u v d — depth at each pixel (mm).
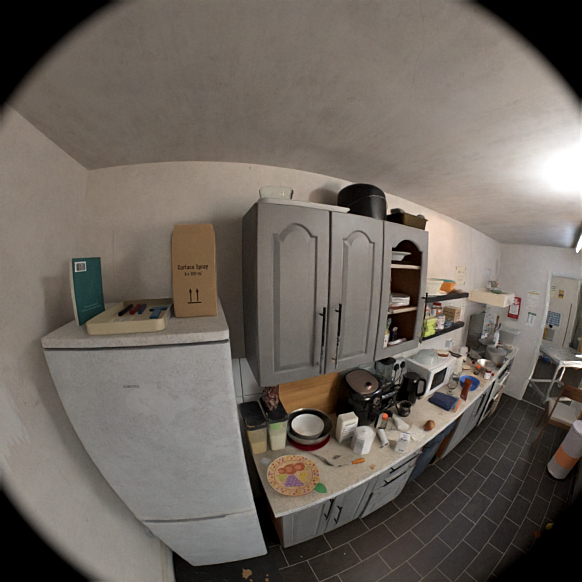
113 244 768
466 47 148
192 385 476
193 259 566
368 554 761
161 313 609
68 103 224
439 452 1449
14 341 274
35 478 176
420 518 961
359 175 1060
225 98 443
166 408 456
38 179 323
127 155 635
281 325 811
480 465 1267
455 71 228
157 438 454
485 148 488
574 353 1514
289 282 794
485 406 1677
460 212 1417
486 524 640
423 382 1439
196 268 573
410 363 1576
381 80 345
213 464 532
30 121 181
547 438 1095
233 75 350
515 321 2238
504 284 2415
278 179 1017
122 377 403
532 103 180
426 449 1223
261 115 550
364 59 283
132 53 185
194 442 498
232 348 1078
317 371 913
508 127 321
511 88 183
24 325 327
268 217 722
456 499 1014
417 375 1369
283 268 777
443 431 1208
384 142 670
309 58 302
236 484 579
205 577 534
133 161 701
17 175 223
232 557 682
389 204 1319
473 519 748
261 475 850
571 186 379
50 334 337
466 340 2183
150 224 826
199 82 354
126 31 121
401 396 1379
